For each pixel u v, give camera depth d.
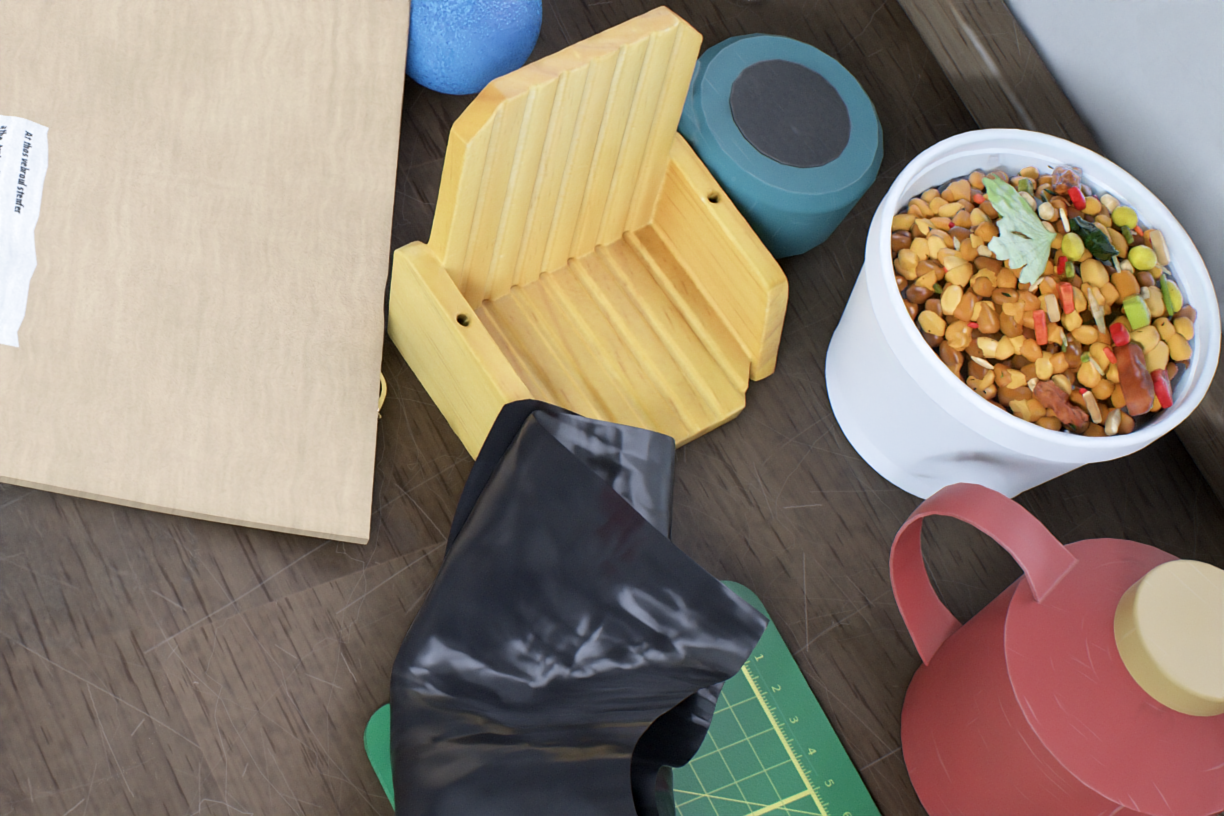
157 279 0.794
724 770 0.761
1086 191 0.809
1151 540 0.834
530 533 0.746
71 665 0.737
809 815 0.759
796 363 0.837
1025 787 0.729
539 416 0.763
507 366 0.773
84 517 0.759
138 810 0.721
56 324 0.781
